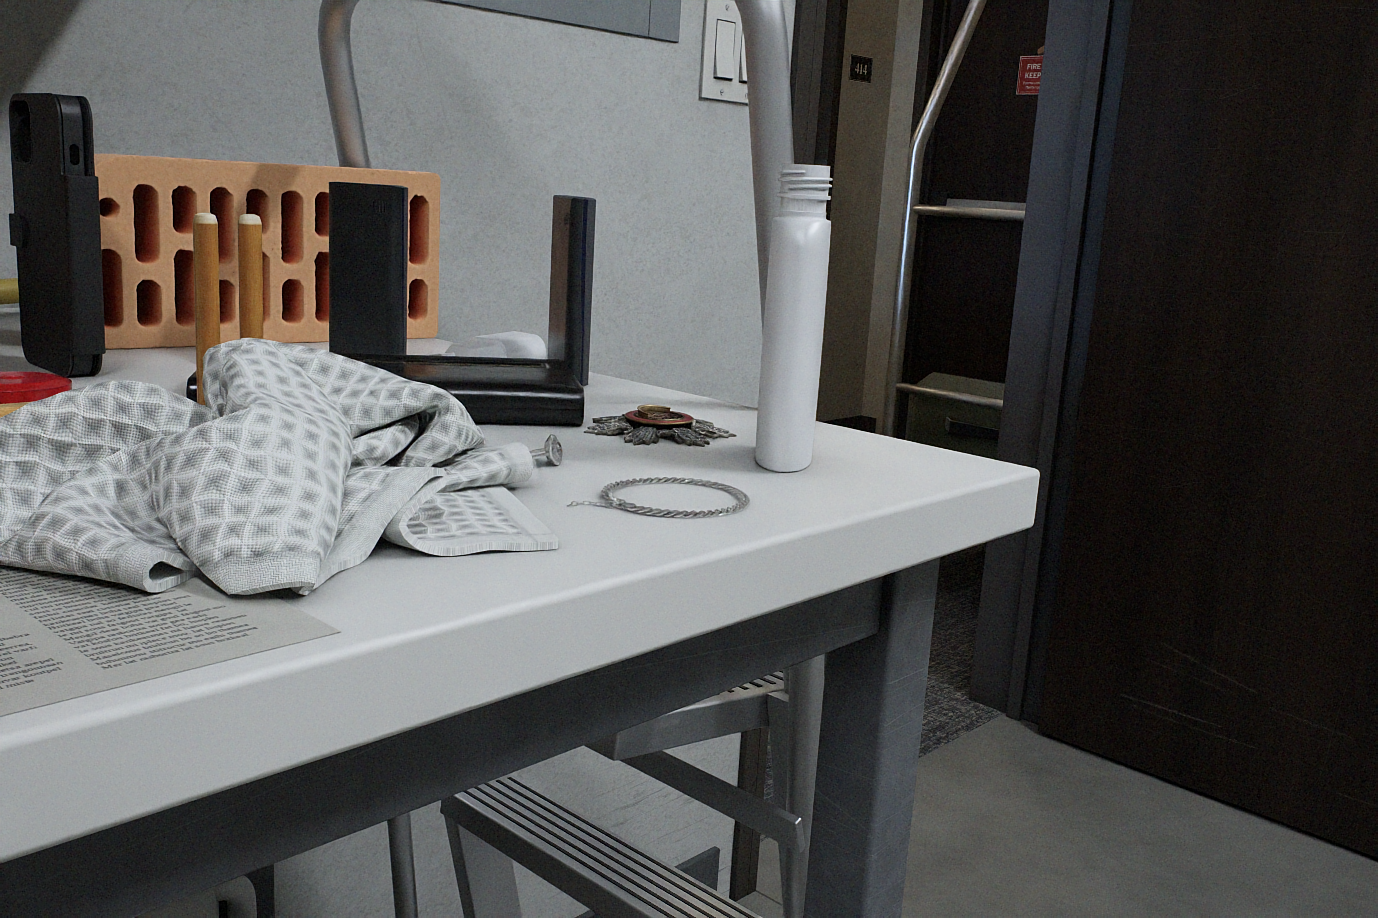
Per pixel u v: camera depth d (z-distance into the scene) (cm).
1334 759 208.2
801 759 74.7
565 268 73.8
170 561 35.8
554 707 44.0
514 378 63.0
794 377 54.4
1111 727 235.5
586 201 72.3
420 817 137.5
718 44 147.4
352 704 33.0
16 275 96.9
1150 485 224.8
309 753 32.3
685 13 143.4
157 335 79.8
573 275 73.1
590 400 70.6
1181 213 215.3
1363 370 198.3
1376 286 195.6
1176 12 212.0
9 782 26.9
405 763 39.6
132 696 29.0
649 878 100.4
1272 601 212.2
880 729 59.8
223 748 30.5
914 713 61.6
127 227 77.4
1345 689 205.7
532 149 131.1
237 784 31.0
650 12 139.0
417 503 41.1
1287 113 201.7
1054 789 224.6
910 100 495.2
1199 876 198.2
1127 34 223.1
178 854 34.4
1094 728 237.9
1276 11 201.1
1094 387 230.0
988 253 489.2
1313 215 200.8
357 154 93.8
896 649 59.1
